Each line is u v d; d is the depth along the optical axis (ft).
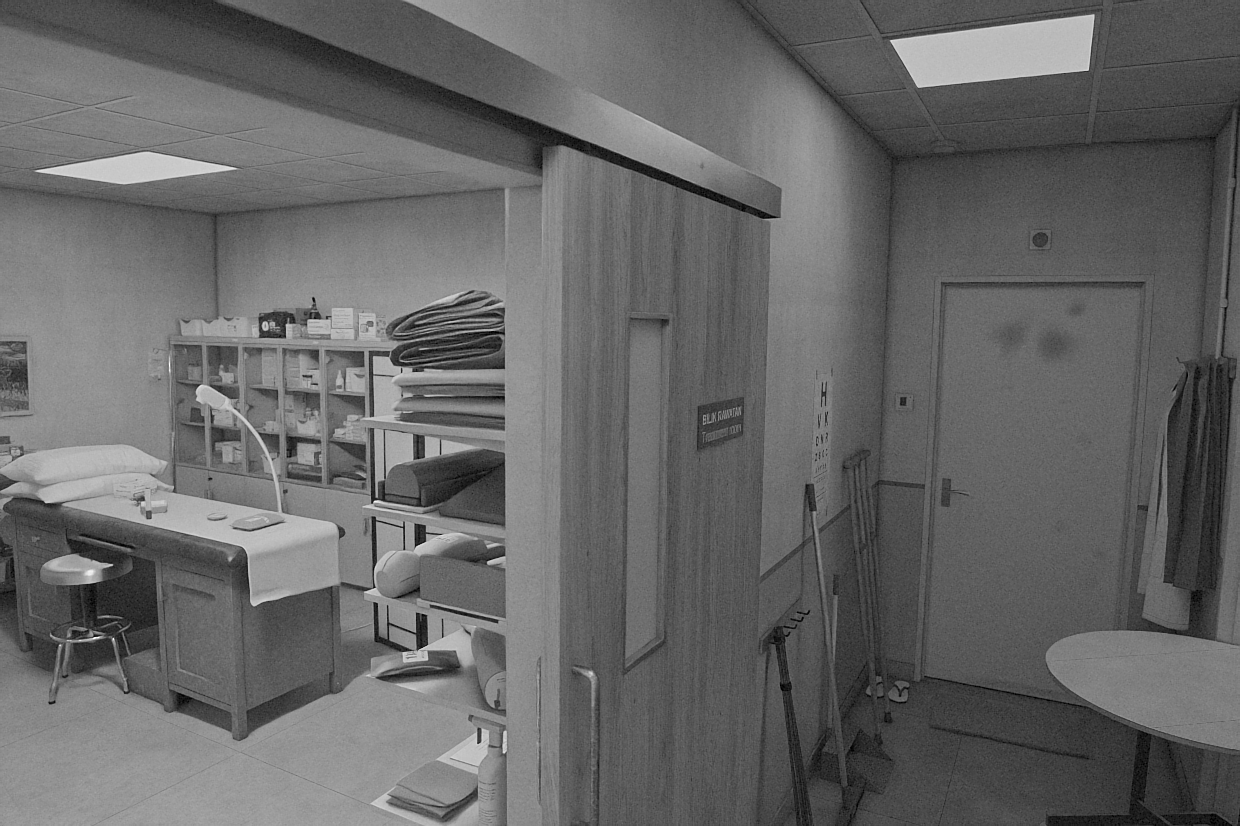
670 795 6.208
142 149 13.325
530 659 5.150
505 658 5.801
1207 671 8.376
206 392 14.523
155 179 16.150
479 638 6.374
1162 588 10.489
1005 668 13.438
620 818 5.470
